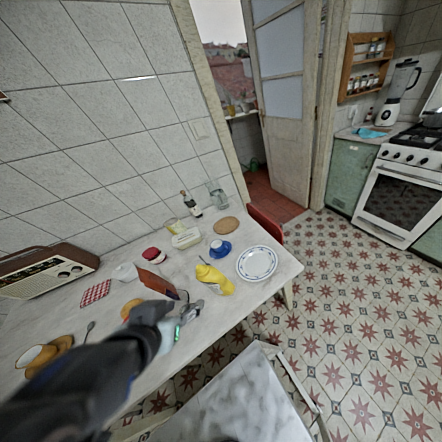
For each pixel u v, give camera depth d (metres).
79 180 0.589
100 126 0.546
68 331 0.518
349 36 0.887
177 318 0.166
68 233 0.657
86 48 0.450
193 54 0.575
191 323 0.492
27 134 0.471
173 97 0.615
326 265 1.416
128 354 0.102
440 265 1.268
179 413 0.340
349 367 0.920
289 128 1.493
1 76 0.403
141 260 0.709
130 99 0.552
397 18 1.042
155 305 0.148
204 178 0.871
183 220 0.893
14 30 0.382
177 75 0.588
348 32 0.884
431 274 1.252
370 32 0.966
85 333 0.507
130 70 0.518
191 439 0.313
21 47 0.398
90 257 0.686
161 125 0.640
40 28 0.398
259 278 0.560
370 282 1.261
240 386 0.360
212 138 0.781
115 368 0.093
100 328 0.513
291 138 1.544
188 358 0.429
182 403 0.892
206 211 0.932
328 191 1.745
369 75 1.142
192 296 0.557
